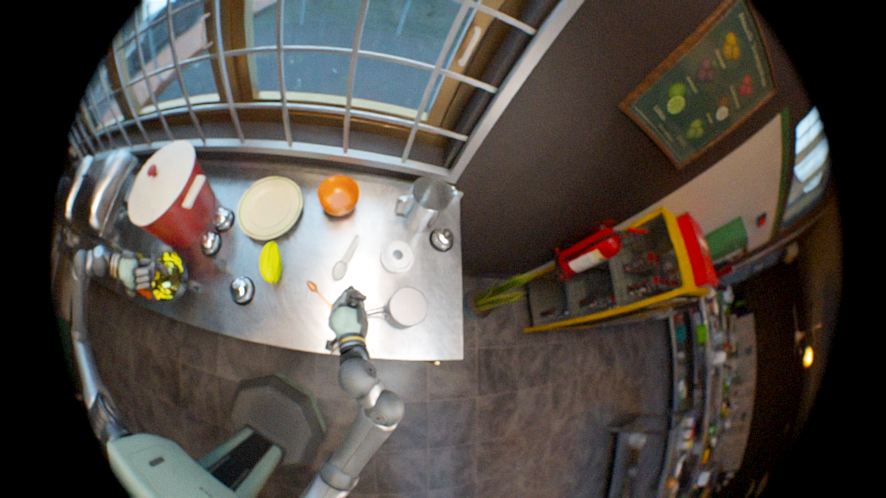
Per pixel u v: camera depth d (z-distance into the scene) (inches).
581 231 43.88
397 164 26.57
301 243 24.35
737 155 16.06
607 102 17.66
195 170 15.26
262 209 23.33
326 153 23.85
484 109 20.73
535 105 19.72
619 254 46.22
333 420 43.49
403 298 22.17
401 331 25.12
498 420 56.52
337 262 24.82
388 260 26.43
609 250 37.60
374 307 25.02
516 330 68.61
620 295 40.62
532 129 22.64
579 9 9.78
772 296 83.01
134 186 9.79
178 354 31.47
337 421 43.73
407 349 24.63
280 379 37.42
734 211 28.93
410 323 21.55
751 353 95.07
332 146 24.45
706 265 28.08
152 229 11.79
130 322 23.96
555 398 64.69
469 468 48.56
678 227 33.85
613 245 36.97
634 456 57.60
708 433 52.03
